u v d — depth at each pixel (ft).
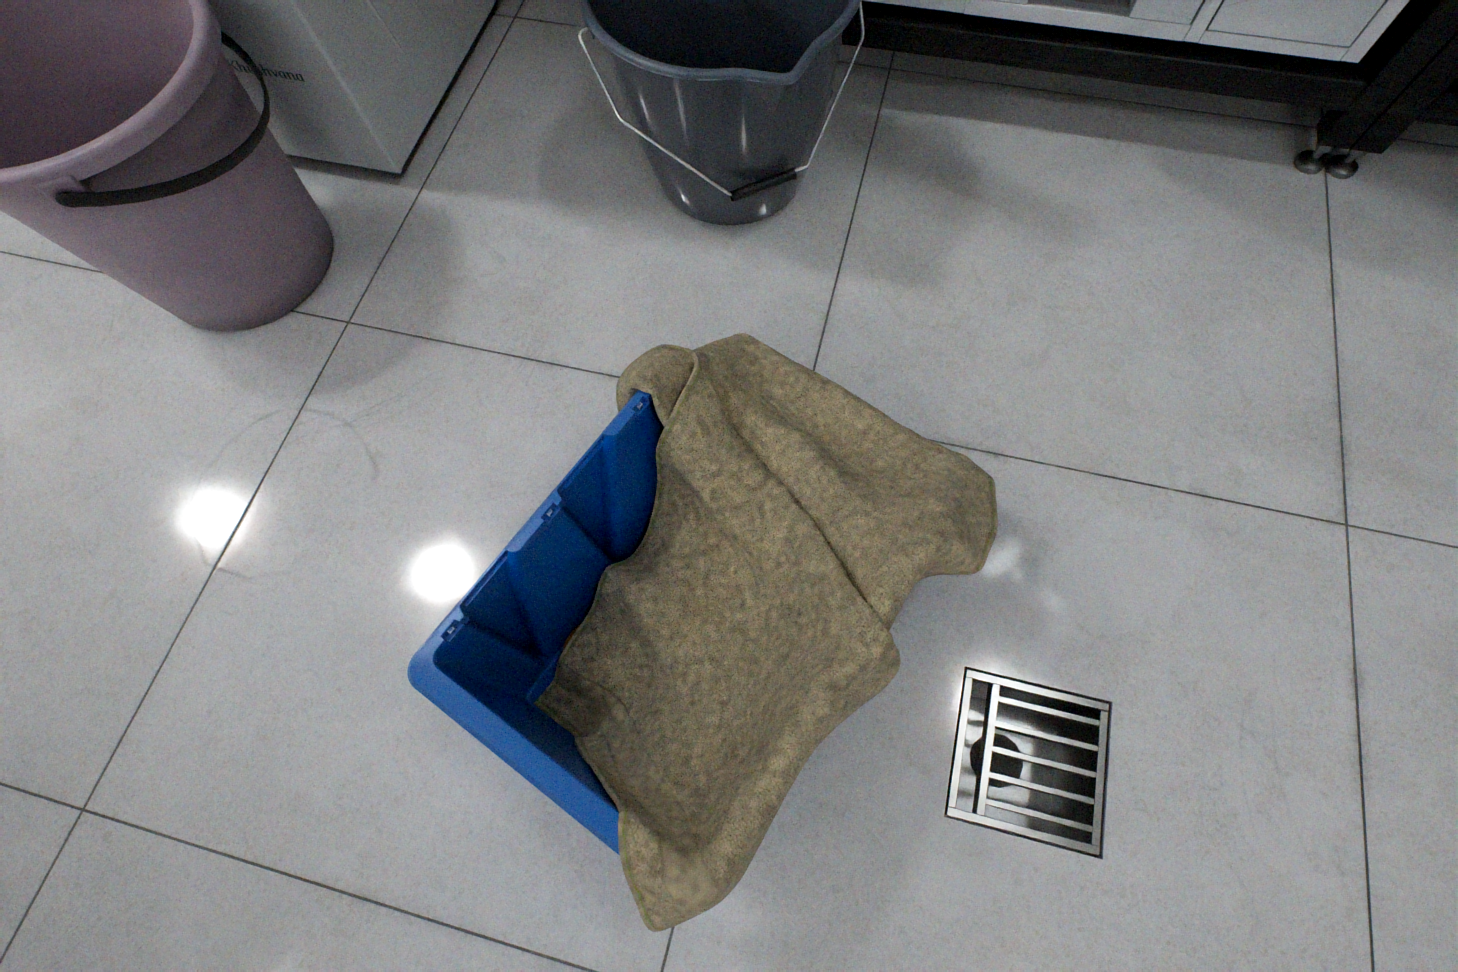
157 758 2.435
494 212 3.297
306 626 2.590
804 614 2.107
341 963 2.185
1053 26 2.982
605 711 2.373
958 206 3.203
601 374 2.944
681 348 2.288
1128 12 2.827
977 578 2.560
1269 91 2.909
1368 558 2.532
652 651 2.318
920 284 3.051
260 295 2.951
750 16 3.042
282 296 3.028
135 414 2.959
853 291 3.051
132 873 2.303
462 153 3.445
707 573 2.360
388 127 3.163
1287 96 2.909
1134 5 2.771
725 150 2.676
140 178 2.318
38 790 2.411
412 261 3.207
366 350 3.035
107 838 2.346
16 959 2.224
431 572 2.649
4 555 2.742
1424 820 2.217
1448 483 2.625
